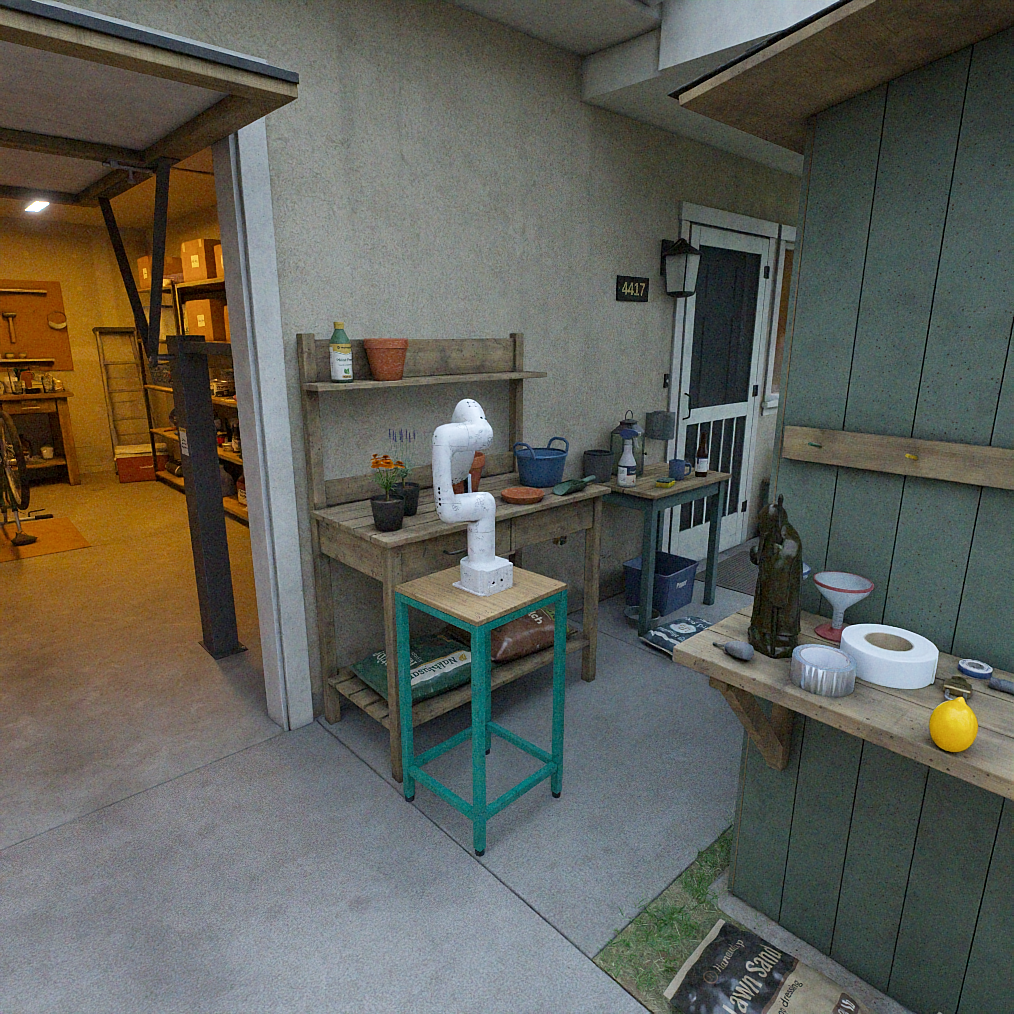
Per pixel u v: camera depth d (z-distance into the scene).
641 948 1.647
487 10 2.468
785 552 1.230
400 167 2.405
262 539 2.351
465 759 2.356
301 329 2.267
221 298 5.854
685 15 2.468
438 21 2.398
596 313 3.269
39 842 1.970
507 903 1.763
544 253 2.960
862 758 1.464
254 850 1.942
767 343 4.496
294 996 1.516
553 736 2.111
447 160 2.532
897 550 1.339
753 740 1.509
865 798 1.475
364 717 2.611
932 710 1.104
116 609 3.619
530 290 2.945
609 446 3.537
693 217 3.617
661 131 3.345
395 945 1.642
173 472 6.474
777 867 1.670
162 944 1.644
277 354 2.204
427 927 1.692
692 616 3.345
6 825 2.038
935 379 1.240
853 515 1.390
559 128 2.883
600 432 3.463
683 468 3.352
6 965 1.588
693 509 4.195
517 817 2.075
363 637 2.683
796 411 1.440
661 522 3.846
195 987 1.536
